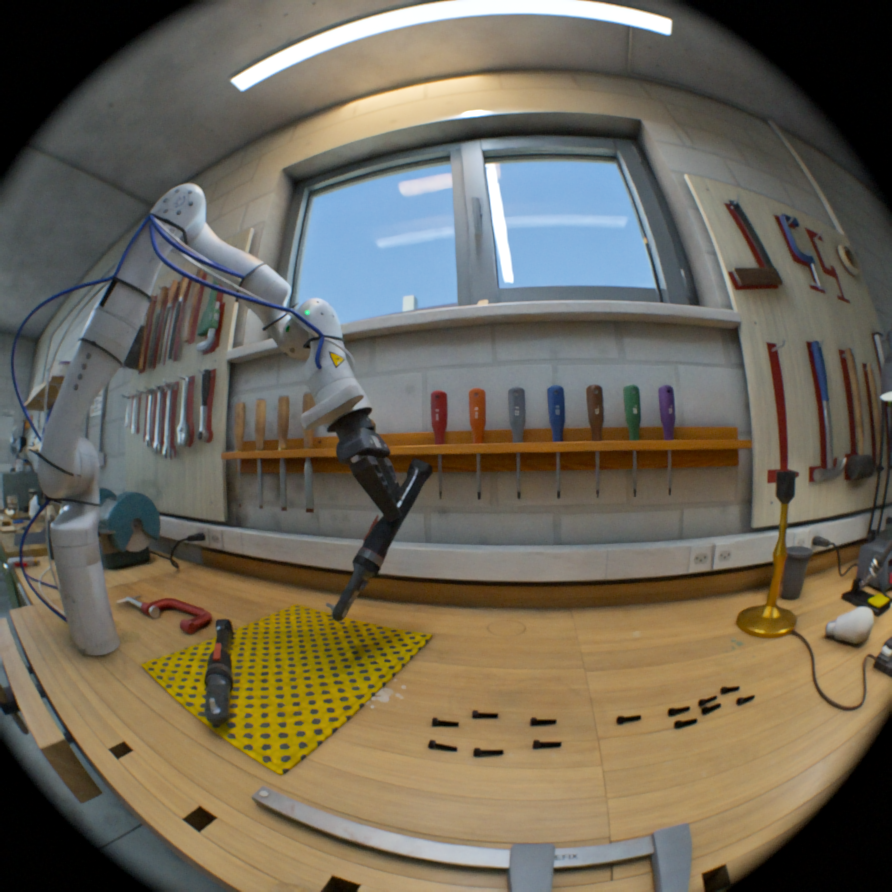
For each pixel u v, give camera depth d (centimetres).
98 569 34.0
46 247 85.3
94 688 22.2
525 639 52.5
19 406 170.7
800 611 35.9
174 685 30.4
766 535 50.9
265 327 49.2
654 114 57.5
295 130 88.8
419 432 72.0
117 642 34.3
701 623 46.1
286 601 68.0
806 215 42.6
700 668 33.6
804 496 49.1
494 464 68.3
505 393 70.0
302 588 77.0
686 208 59.0
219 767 19.7
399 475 75.0
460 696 37.7
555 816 16.9
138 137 60.1
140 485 95.3
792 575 41.9
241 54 43.5
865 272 36.8
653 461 60.8
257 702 32.1
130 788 11.0
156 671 31.8
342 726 30.8
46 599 36.1
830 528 44.7
